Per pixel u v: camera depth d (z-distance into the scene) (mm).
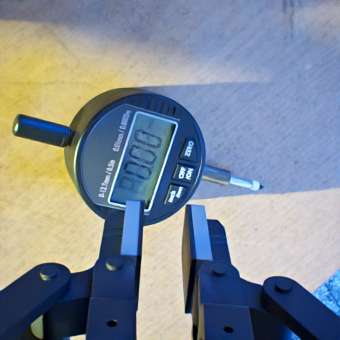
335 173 314
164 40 258
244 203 298
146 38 255
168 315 300
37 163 253
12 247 259
